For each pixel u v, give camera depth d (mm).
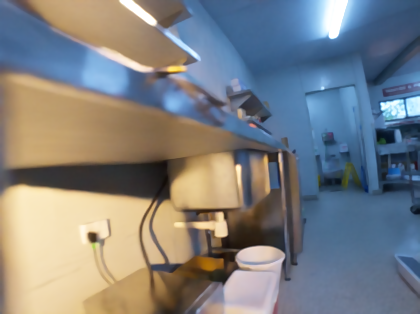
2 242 94
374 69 3958
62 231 648
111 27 731
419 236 1482
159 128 287
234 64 2877
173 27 1469
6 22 87
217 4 2070
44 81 103
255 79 4139
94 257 745
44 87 110
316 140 5454
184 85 211
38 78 100
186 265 1105
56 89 115
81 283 674
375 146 3143
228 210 833
